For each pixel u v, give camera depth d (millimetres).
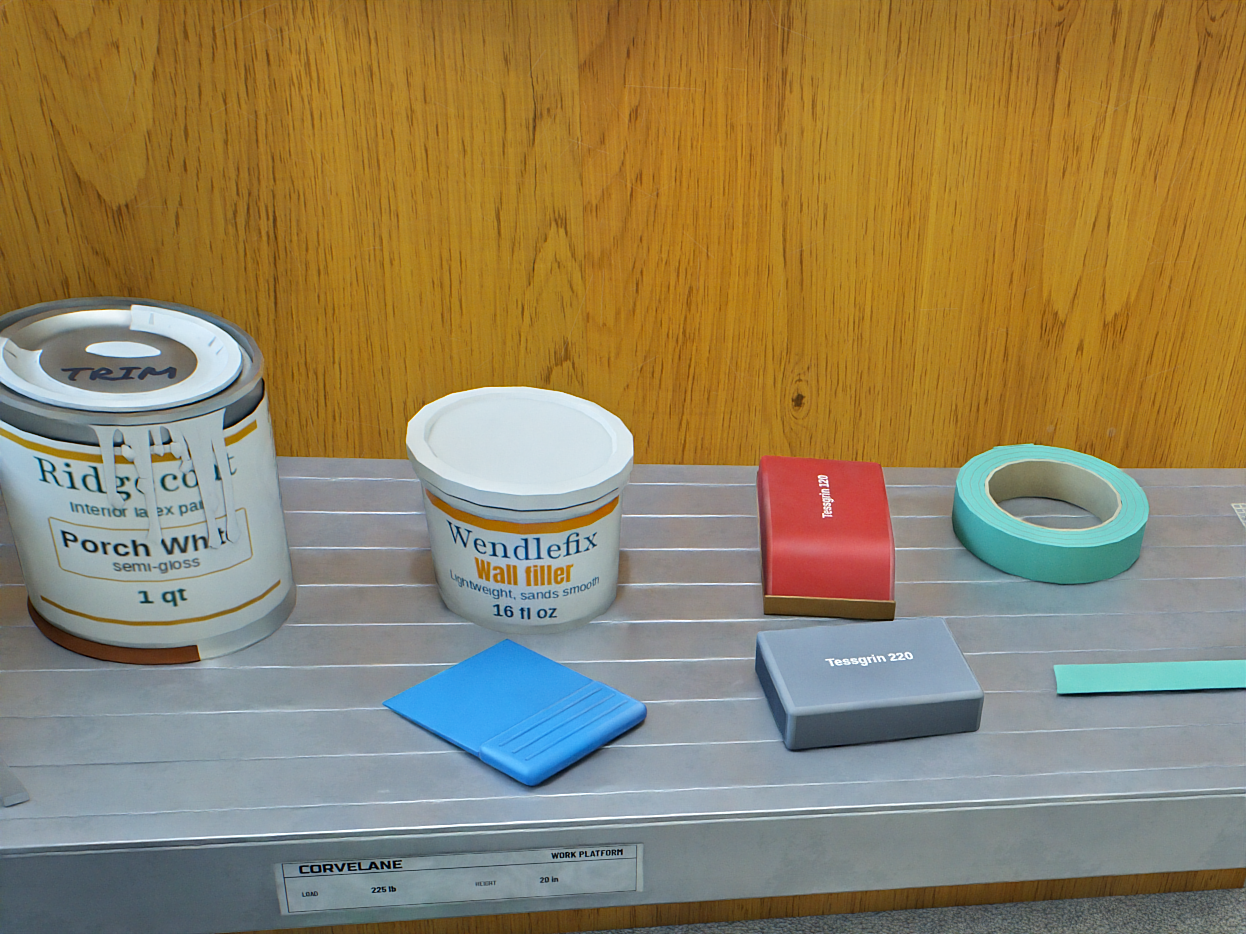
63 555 826
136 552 824
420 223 1089
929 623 935
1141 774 905
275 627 891
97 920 794
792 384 1207
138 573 831
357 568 942
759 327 1177
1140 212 1190
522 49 1043
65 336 833
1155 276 1221
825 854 870
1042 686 949
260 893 805
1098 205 1180
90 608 841
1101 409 1276
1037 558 1017
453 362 1146
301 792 809
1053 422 1273
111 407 789
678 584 973
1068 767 900
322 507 977
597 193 1101
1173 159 1173
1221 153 1179
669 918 1482
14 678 840
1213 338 1262
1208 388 1286
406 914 832
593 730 852
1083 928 1556
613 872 844
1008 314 1213
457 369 1149
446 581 915
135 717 832
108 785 796
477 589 904
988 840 890
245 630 876
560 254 1119
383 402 1152
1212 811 914
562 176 1090
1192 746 929
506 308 1132
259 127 1039
